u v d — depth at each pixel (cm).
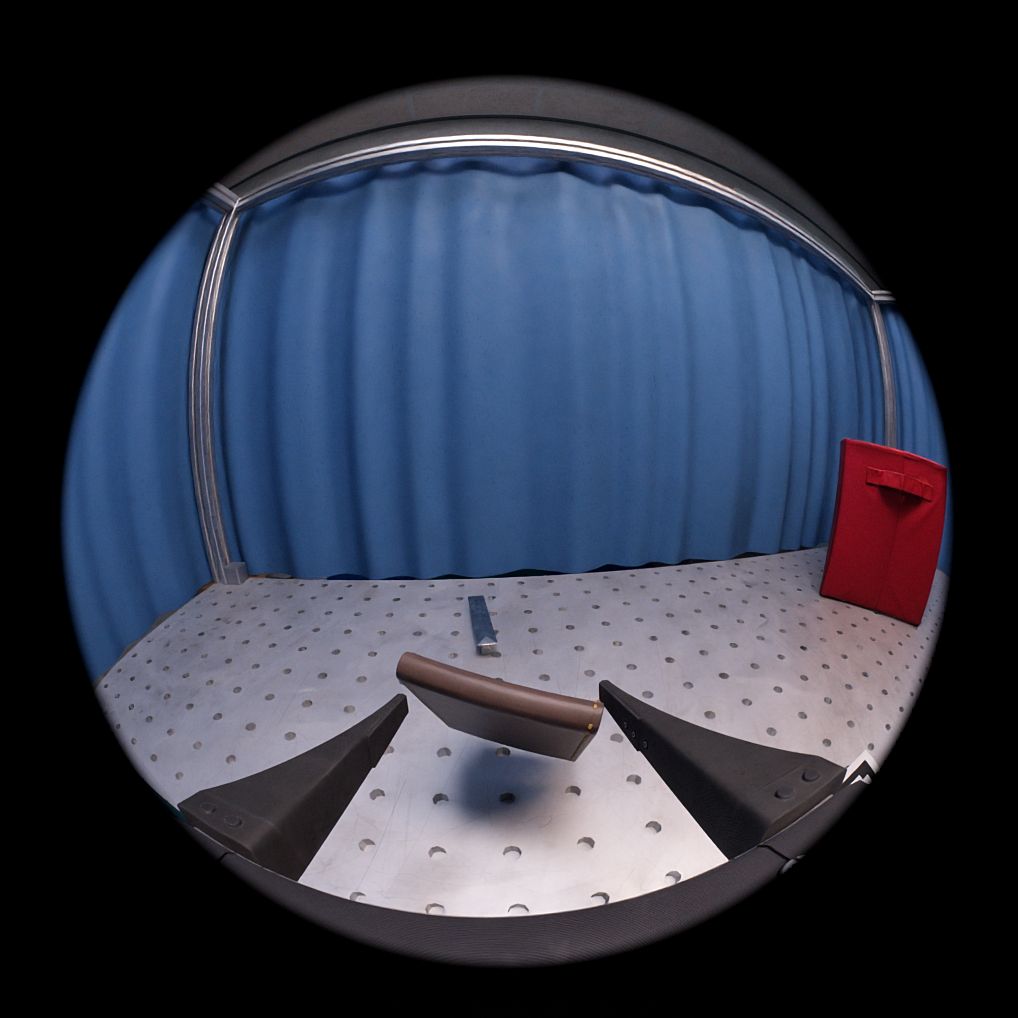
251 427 53.9
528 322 53.5
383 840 16.2
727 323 52.7
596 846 16.0
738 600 48.2
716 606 47.3
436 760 24.6
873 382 57.9
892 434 56.9
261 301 47.0
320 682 33.0
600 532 63.3
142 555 36.3
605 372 56.2
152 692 22.6
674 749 7.6
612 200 45.9
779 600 46.1
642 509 62.1
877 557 34.5
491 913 11.1
